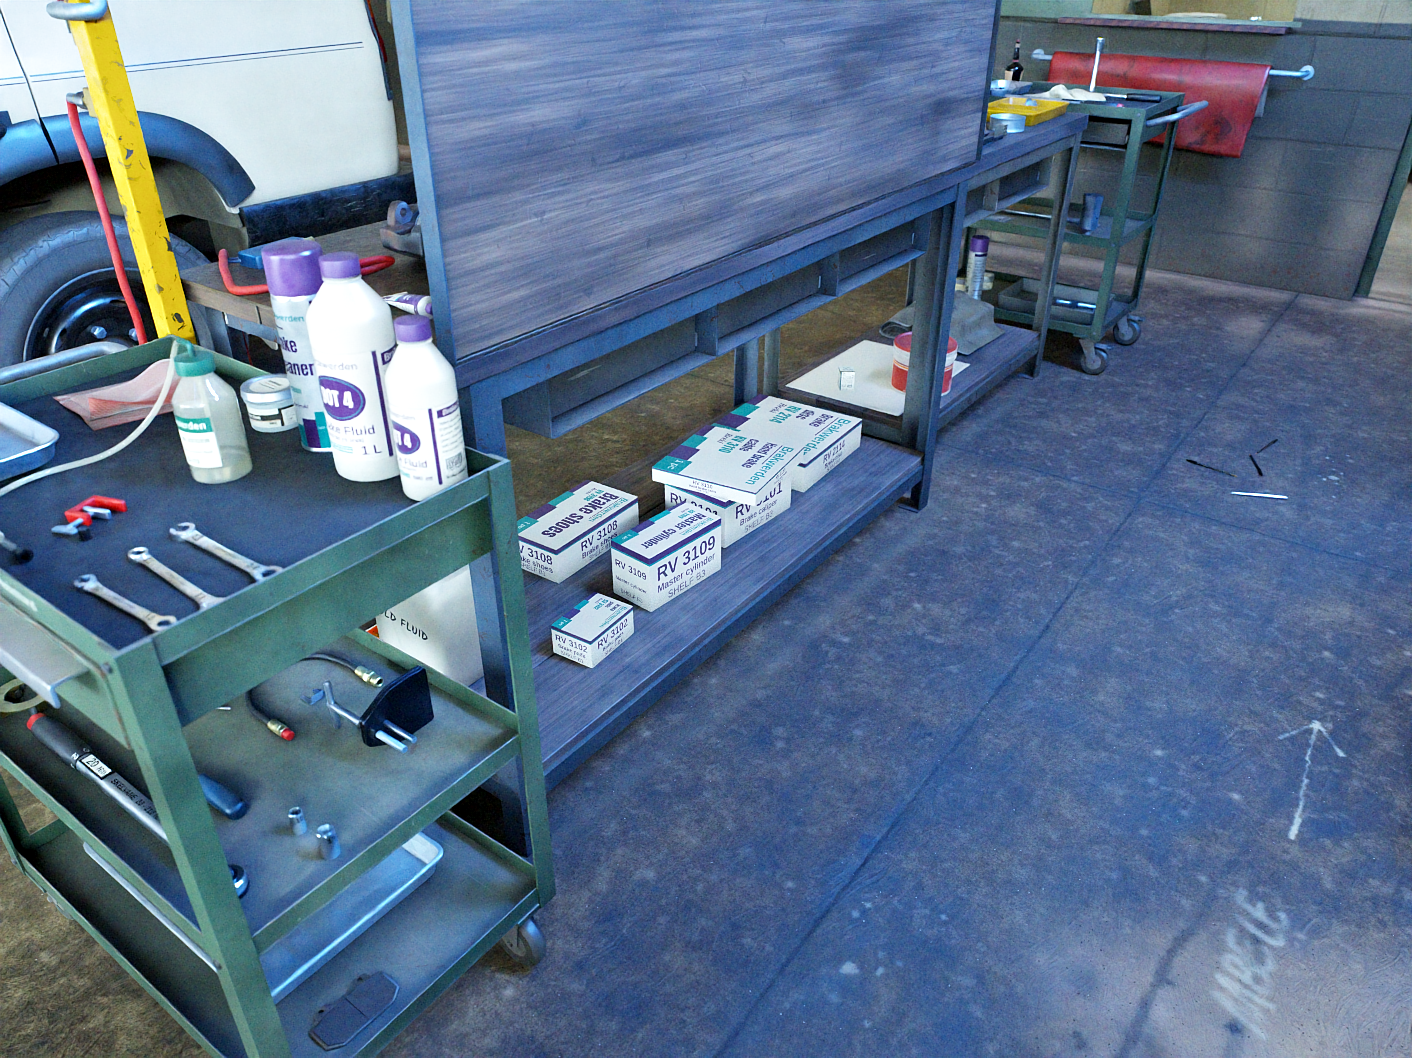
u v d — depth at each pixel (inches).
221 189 108.37
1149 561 101.04
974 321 135.89
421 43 43.52
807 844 69.96
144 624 36.69
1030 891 66.54
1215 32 166.63
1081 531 106.06
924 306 106.27
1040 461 119.91
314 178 117.60
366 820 48.92
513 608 48.75
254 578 39.02
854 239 80.03
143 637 36.02
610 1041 57.62
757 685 84.60
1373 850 69.46
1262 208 172.87
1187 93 168.04
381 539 41.04
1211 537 104.99
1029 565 100.43
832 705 82.43
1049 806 72.95
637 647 78.65
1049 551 102.67
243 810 48.87
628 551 81.52
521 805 66.52
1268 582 97.79
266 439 49.91
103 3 53.46
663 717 81.19
